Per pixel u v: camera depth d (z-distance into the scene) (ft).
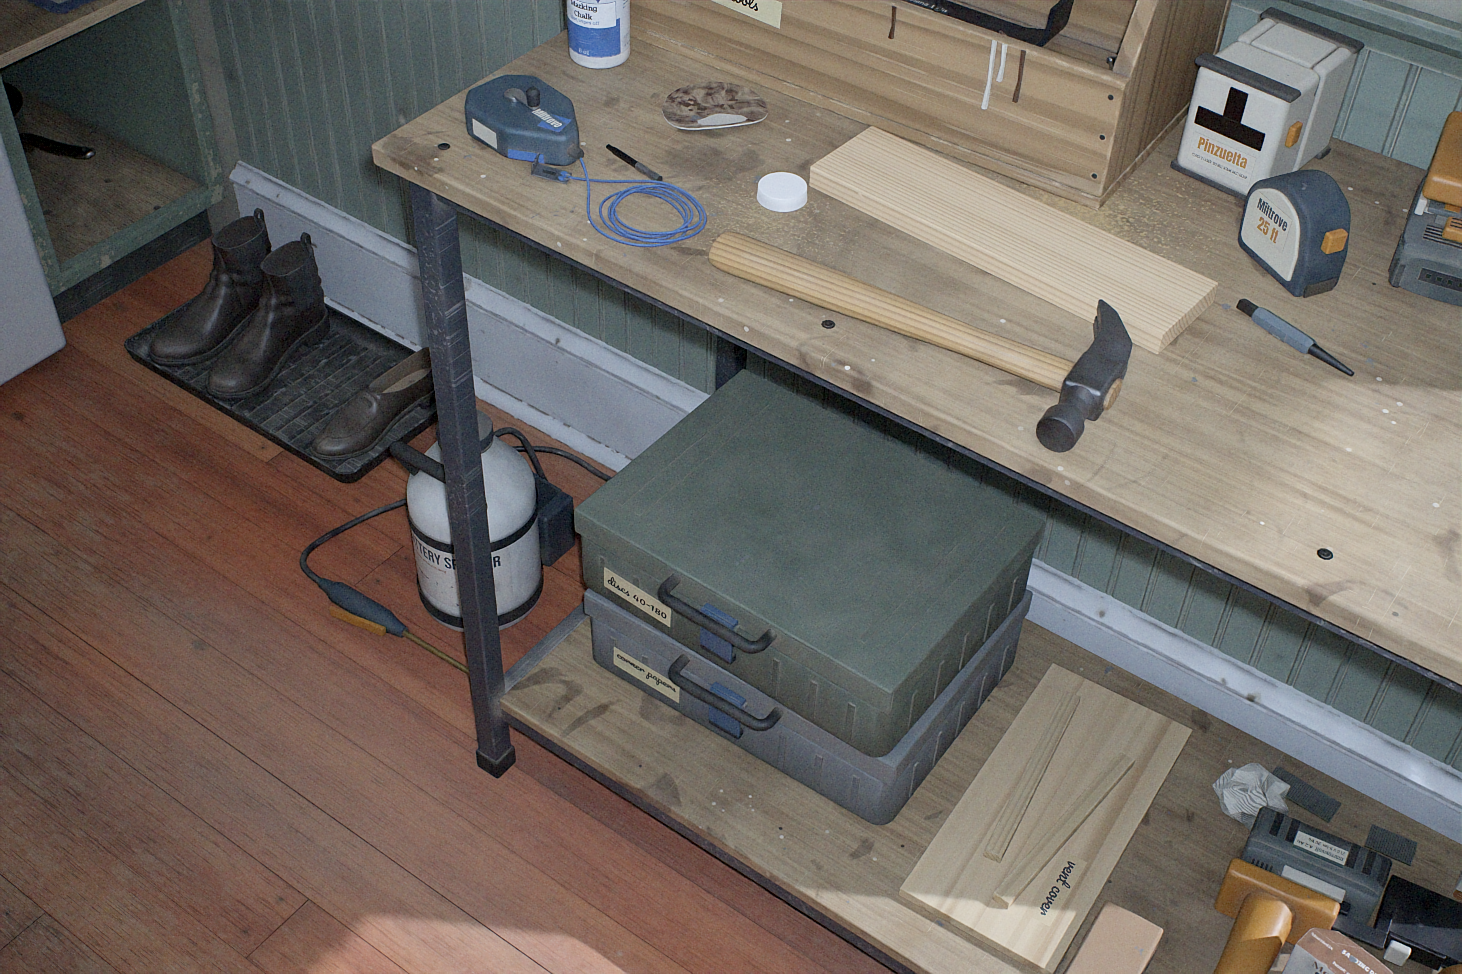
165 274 8.660
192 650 6.847
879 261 4.203
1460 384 3.917
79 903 5.987
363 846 6.193
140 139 8.685
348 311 8.384
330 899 6.028
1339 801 5.901
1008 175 4.485
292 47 7.568
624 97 4.733
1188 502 3.603
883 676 5.232
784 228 4.294
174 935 5.905
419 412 7.917
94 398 7.949
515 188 4.390
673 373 7.226
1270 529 3.550
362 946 5.896
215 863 6.123
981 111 4.417
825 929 5.997
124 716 6.595
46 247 7.806
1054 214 4.264
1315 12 4.609
